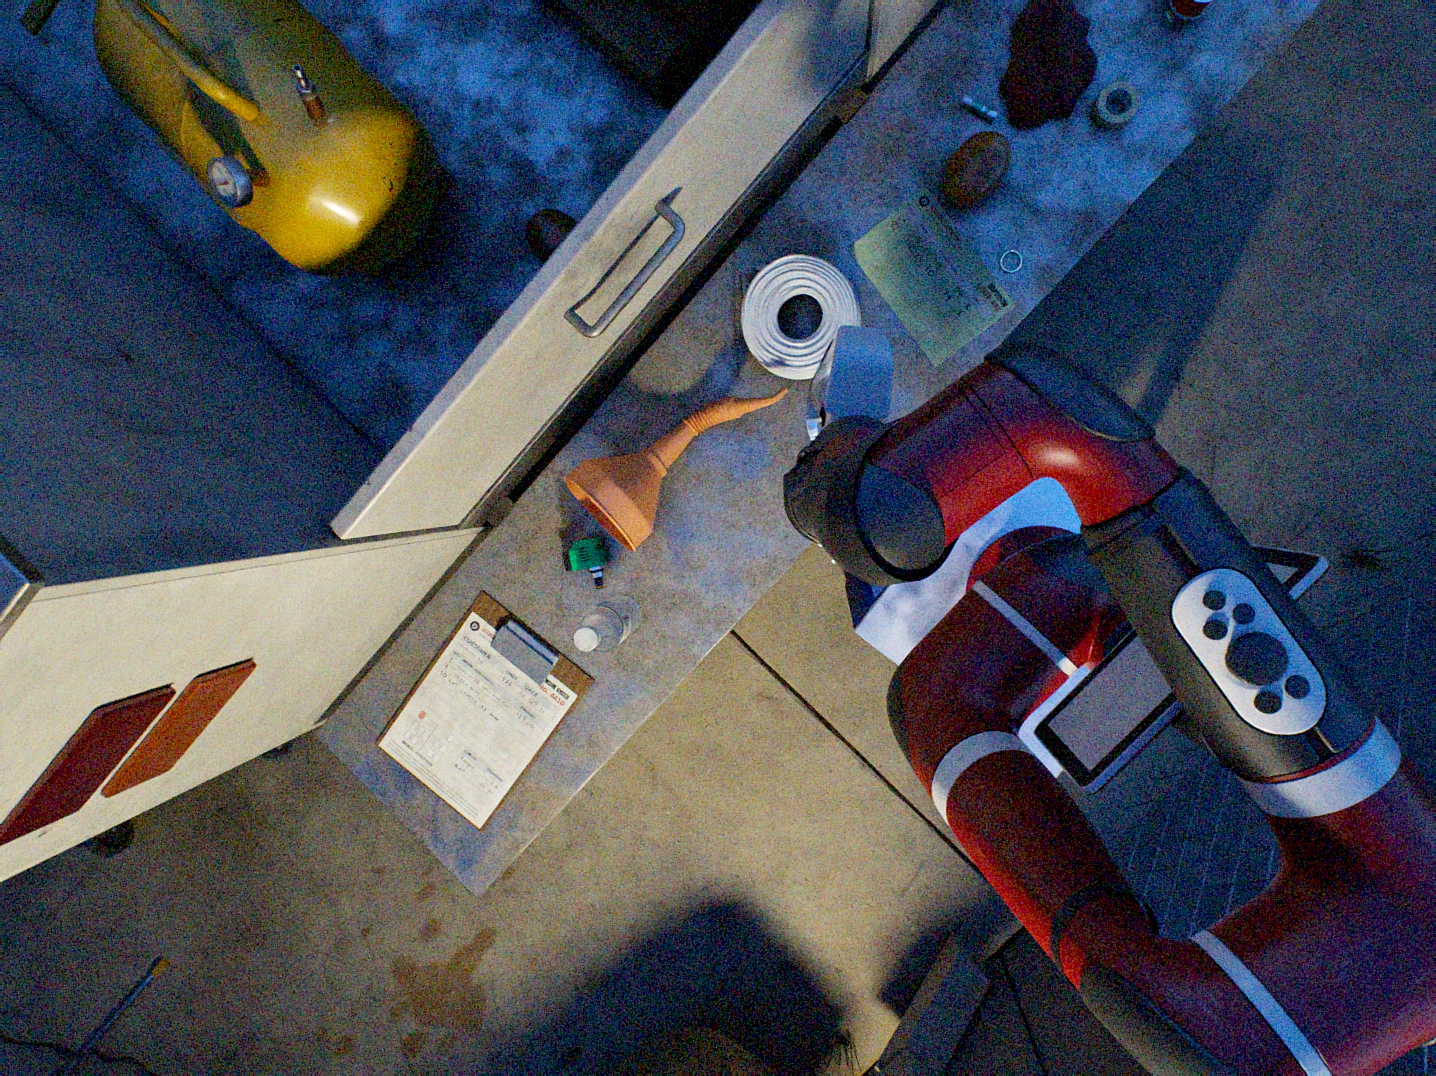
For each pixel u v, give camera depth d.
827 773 1.816
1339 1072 0.472
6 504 0.601
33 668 0.627
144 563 0.660
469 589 1.303
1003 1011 1.624
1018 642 0.815
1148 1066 0.528
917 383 1.193
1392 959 0.473
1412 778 0.486
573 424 1.837
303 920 2.008
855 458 0.540
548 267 0.866
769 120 1.004
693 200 1.000
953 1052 1.653
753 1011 1.875
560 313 0.933
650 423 1.248
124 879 2.065
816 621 1.797
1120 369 1.682
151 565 0.664
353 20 1.184
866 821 1.812
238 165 0.889
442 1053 1.983
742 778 1.841
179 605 0.731
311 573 0.907
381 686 1.334
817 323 1.206
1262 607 0.483
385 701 1.335
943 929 1.806
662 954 1.894
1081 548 0.835
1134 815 1.737
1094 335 1.684
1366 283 1.613
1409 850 0.476
